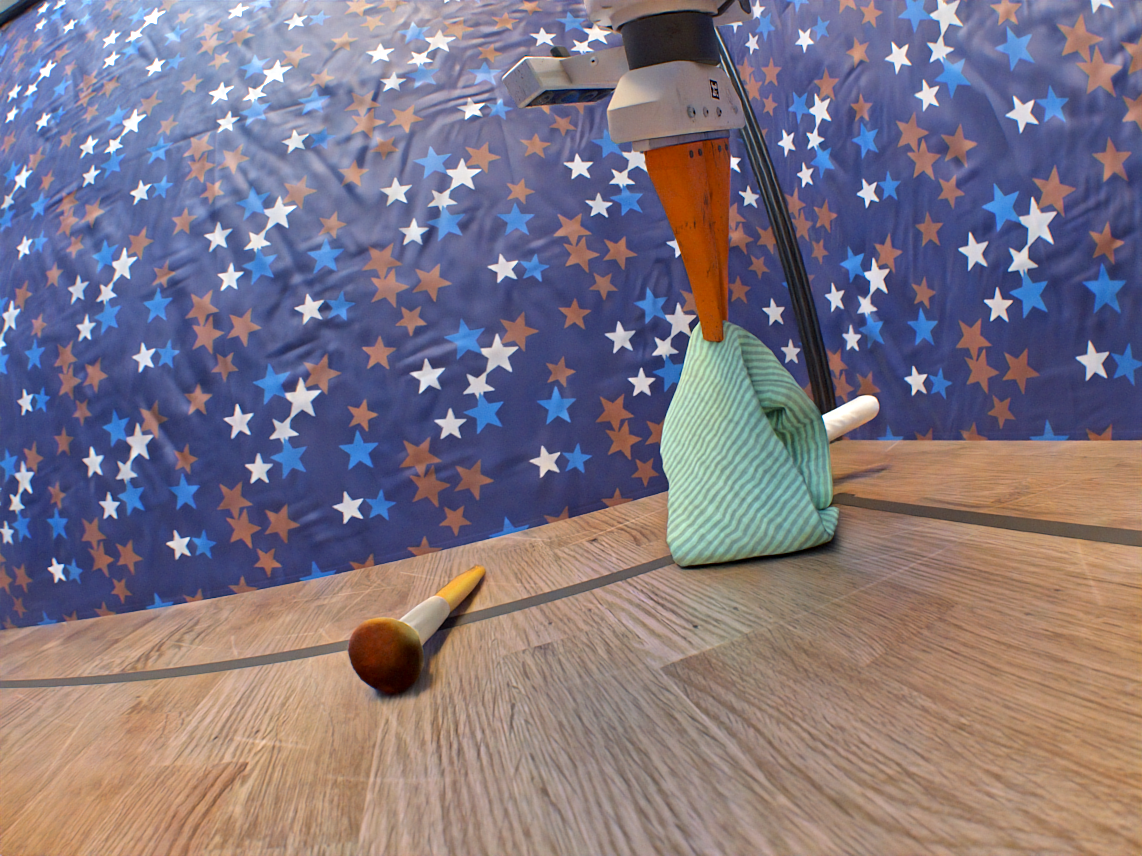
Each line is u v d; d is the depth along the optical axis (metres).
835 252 0.510
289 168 0.448
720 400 0.314
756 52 0.509
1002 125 0.267
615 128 0.235
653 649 0.204
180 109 0.411
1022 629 0.124
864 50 0.365
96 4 0.353
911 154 0.368
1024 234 0.286
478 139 0.496
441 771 0.142
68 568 0.376
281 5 0.435
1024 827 0.057
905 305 0.435
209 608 0.387
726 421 0.304
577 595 0.291
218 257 0.431
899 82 0.345
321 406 0.458
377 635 0.200
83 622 0.366
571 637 0.235
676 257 0.546
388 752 0.155
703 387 0.330
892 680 0.132
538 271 0.510
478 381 0.495
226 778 0.135
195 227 0.423
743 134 0.568
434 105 0.485
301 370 0.454
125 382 0.404
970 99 0.285
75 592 0.377
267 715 0.186
